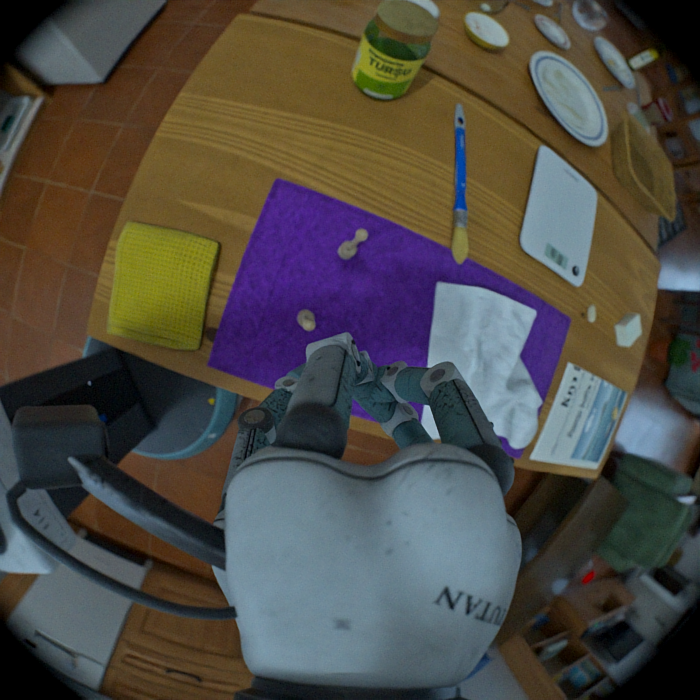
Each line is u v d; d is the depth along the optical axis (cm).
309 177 37.6
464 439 8.9
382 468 7.1
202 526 6.3
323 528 5.5
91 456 5.7
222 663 76.4
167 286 35.5
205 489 118.7
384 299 41.1
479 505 5.7
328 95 36.0
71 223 93.4
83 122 85.6
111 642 59.2
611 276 48.3
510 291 44.0
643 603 157.1
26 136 75.8
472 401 10.5
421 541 5.5
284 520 5.6
